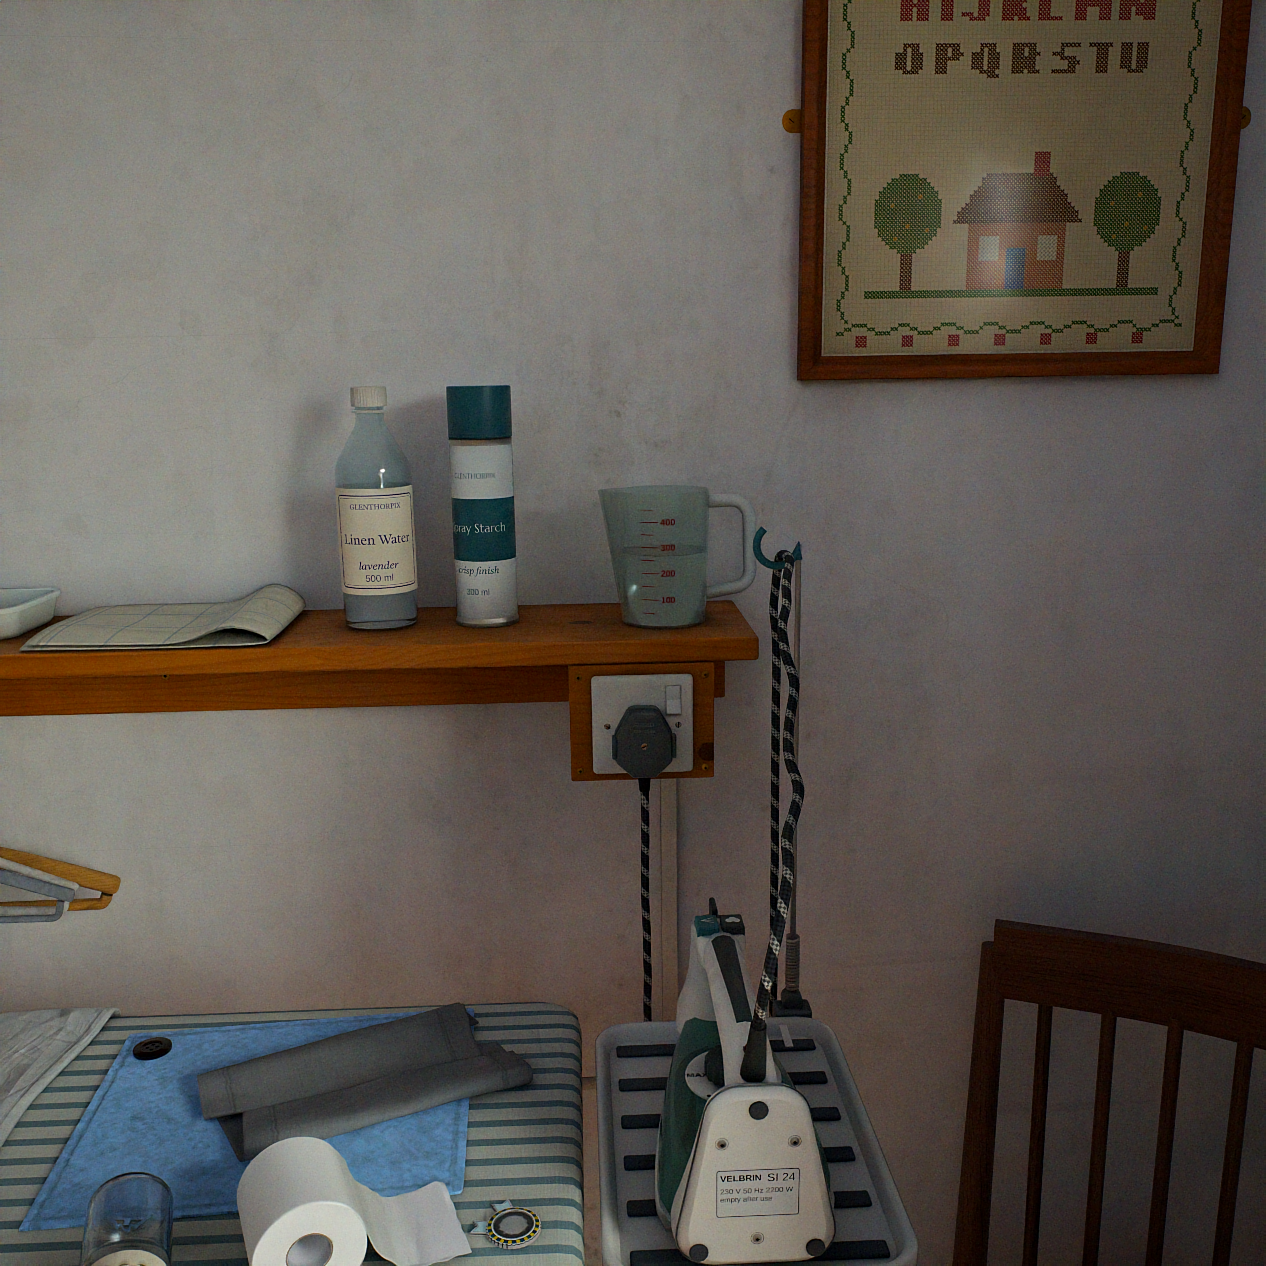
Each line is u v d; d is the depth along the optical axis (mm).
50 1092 930
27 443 1115
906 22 1064
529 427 1132
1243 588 1196
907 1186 1327
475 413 1021
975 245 1108
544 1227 775
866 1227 793
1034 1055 1299
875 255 1106
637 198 1092
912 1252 754
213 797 1197
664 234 1100
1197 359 1131
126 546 1140
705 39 1066
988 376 1124
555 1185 815
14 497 1125
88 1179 825
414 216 1087
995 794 1232
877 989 1274
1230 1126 1115
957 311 1120
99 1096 920
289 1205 700
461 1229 768
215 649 995
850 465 1153
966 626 1192
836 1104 926
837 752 1215
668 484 1149
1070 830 1244
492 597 1057
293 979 1242
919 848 1241
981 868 1249
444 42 1057
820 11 1051
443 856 1220
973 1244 1217
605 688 1005
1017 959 1183
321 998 1248
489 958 1247
